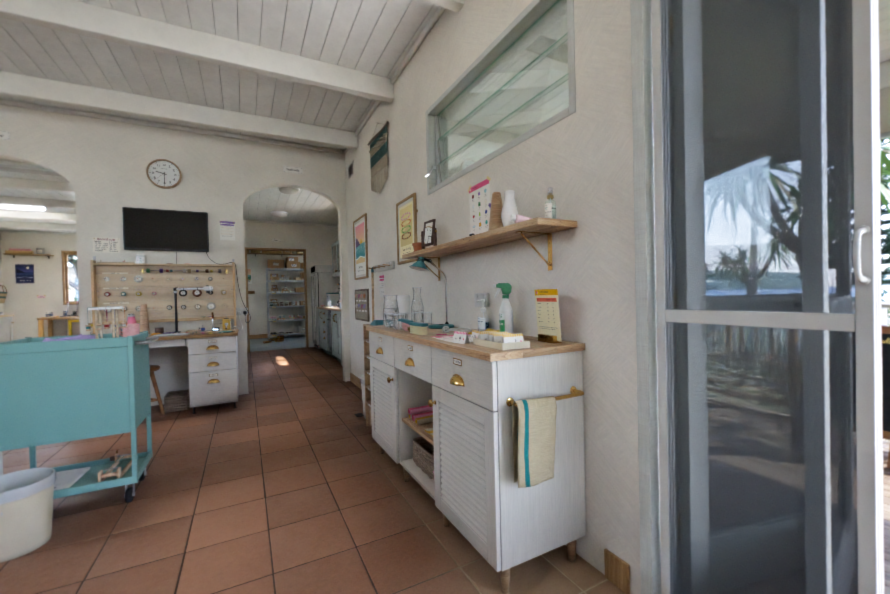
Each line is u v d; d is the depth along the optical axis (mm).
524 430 1308
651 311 1292
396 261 3384
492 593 1397
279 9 2490
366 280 4229
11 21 2538
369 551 1643
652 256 1294
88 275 3784
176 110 3601
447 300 2554
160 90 3413
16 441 1869
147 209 3949
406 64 3042
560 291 1639
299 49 2896
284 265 10905
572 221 1527
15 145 3548
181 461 2611
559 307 1647
